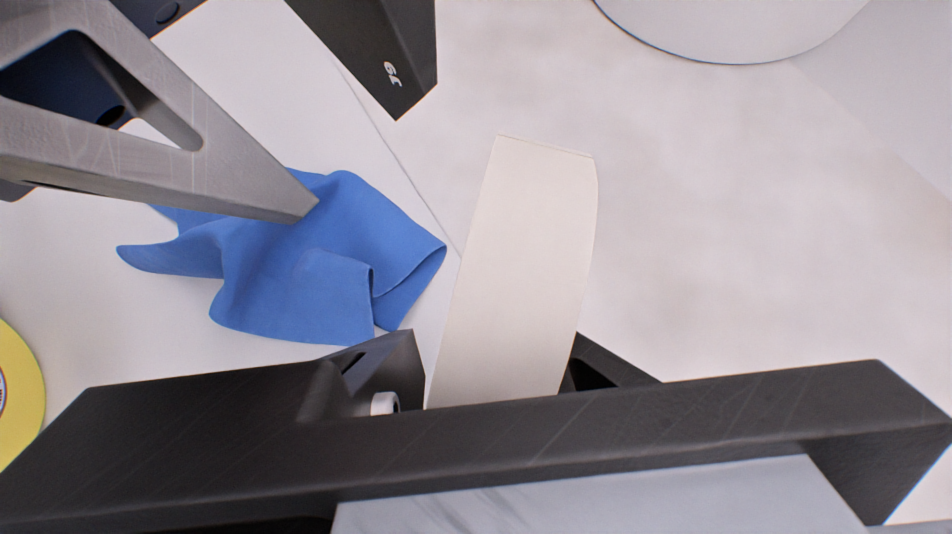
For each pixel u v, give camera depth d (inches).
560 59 14.05
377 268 11.67
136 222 12.79
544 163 2.75
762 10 11.60
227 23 15.39
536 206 2.49
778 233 11.67
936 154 12.34
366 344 3.21
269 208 2.44
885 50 13.67
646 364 10.67
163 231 12.65
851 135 12.59
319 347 11.27
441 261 11.82
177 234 12.59
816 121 12.81
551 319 2.33
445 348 2.36
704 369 10.57
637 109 13.25
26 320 11.90
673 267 11.48
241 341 11.42
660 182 12.36
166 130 2.85
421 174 12.82
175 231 12.63
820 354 10.56
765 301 11.06
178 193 2.25
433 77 2.95
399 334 3.44
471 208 12.36
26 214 13.06
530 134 13.12
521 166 2.68
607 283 11.42
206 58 14.87
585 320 11.11
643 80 13.61
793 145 12.57
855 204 11.86
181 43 15.17
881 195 11.91
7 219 13.04
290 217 2.63
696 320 10.98
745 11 11.71
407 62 2.76
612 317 11.10
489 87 13.79
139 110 2.88
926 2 14.25
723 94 13.29
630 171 12.53
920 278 11.08
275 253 11.72
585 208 2.53
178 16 3.49
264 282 11.56
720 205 12.03
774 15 11.71
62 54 2.03
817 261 11.36
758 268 11.37
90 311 11.90
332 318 11.12
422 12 2.70
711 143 12.72
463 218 12.26
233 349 11.35
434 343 11.16
